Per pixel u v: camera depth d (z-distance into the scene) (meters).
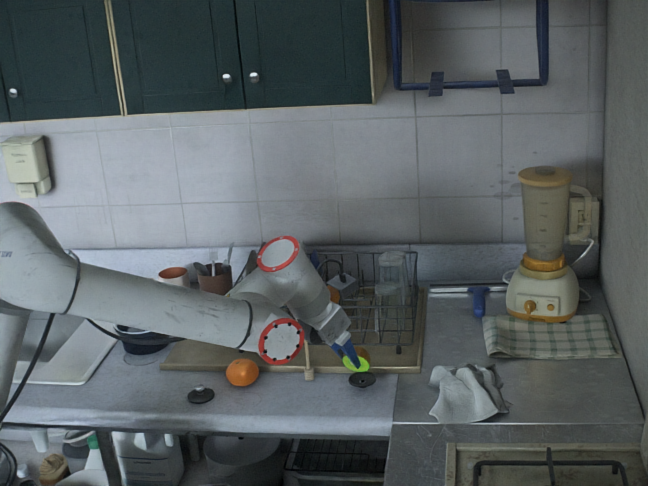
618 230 1.857
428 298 2.119
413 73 2.033
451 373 1.693
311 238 2.237
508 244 2.145
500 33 1.965
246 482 2.249
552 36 1.949
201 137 2.174
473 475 1.215
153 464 2.345
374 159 2.129
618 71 1.801
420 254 2.189
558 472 1.228
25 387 1.848
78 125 2.211
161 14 1.738
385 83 2.051
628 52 1.680
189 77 1.782
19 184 2.228
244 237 2.265
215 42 1.747
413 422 1.623
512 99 2.020
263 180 2.194
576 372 1.738
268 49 1.735
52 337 2.263
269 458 2.262
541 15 1.650
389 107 2.073
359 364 1.633
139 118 2.178
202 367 1.862
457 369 1.711
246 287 1.424
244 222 2.248
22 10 1.778
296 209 2.212
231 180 2.207
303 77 1.747
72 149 2.240
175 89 1.799
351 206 2.187
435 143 2.090
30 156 2.184
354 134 2.112
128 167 2.236
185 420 1.702
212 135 2.167
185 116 2.158
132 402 1.763
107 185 2.265
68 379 1.862
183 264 2.302
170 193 2.247
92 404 1.765
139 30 1.758
